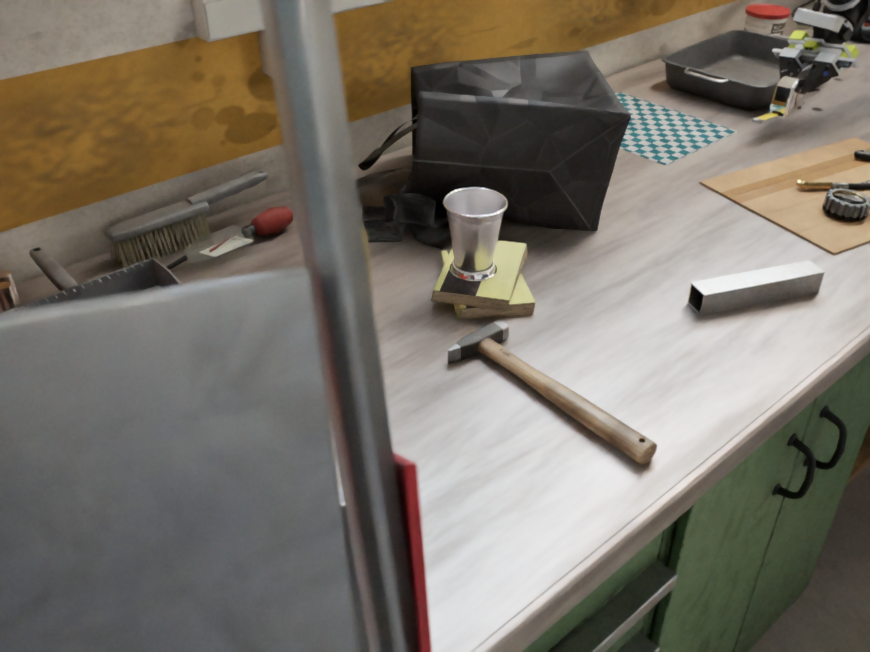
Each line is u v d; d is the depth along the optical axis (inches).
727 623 57.86
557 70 60.29
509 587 33.05
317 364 17.67
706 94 75.54
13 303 47.17
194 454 17.51
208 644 19.09
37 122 47.94
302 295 17.09
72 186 50.87
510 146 52.37
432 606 32.33
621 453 39.15
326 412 18.11
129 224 51.70
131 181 53.27
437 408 41.64
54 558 17.34
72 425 16.56
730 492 45.90
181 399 17.04
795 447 49.15
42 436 16.46
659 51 85.53
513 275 49.13
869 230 56.19
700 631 53.99
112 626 18.23
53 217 50.89
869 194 60.50
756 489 48.96
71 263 52.90
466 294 47.39
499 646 31.06
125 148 52.09
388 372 43.92
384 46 62.07
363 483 19.34
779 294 49.38
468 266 48.27
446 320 47.77
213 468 17.74
